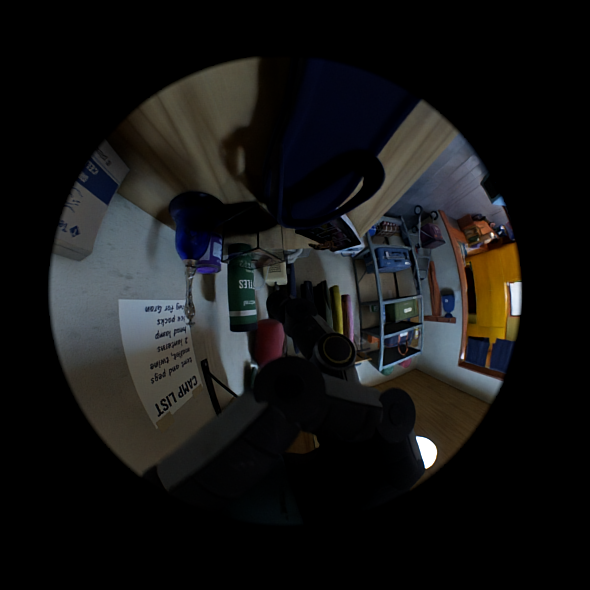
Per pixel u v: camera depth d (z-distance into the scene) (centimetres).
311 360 8.0
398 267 117.5
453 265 82.3
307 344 8.3
